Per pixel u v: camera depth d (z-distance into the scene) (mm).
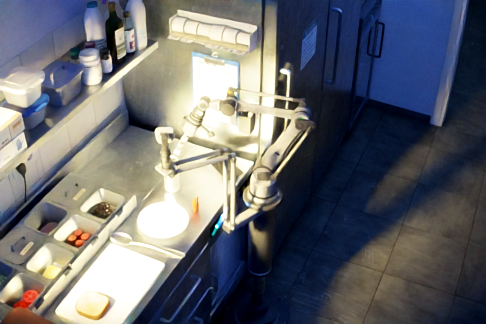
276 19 2401
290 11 2511
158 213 2563
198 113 2446
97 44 2470
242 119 2706
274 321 3127
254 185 2586
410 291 3371
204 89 2752
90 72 2322
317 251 3633
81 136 2796
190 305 2672
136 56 2547
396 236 3721
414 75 4516
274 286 3419
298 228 3783
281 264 3550
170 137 2116
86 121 2799
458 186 4091
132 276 2278
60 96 2209
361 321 3214
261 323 3079
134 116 3075
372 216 3864
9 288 2158
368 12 3904
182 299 2562
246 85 2654
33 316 1850
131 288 2231
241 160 2856
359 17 3739
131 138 2986
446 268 3501
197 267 2619
